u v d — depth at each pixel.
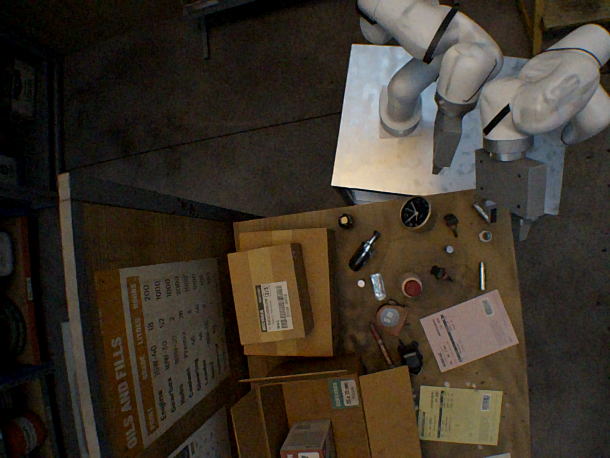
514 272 0.895
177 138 2.062
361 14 0.675
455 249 0.927
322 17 1.898
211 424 0.795
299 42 1.922
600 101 0.599
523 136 0.523
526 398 0.879
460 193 0.928
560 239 1.629
